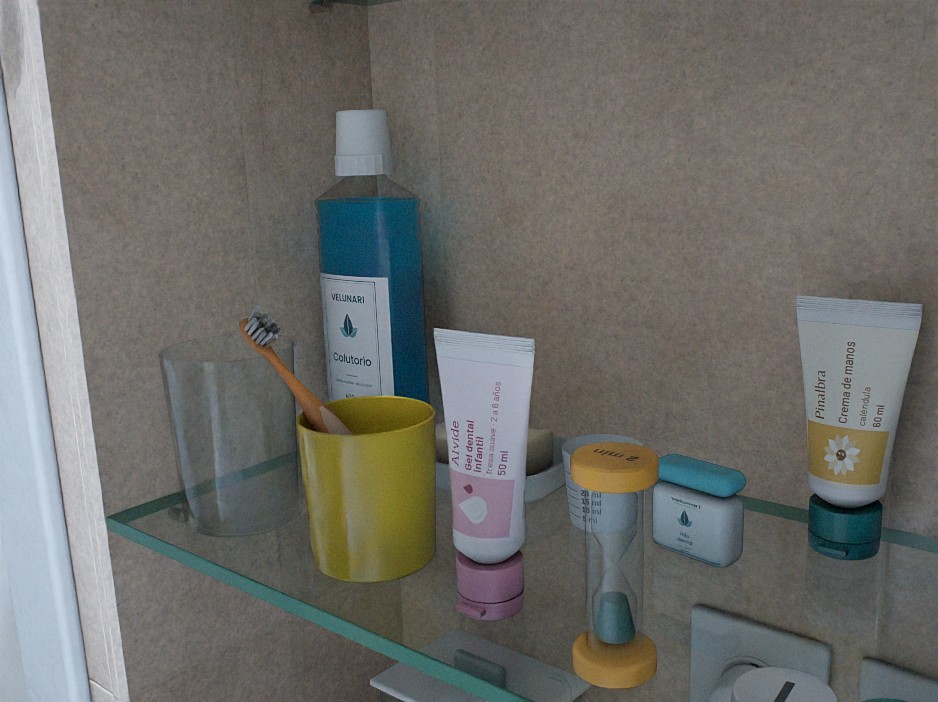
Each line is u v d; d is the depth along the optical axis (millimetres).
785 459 514
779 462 517
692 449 551
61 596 557
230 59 566
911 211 448
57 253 499
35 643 590
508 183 599
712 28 493
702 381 538
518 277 608
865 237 464
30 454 539
